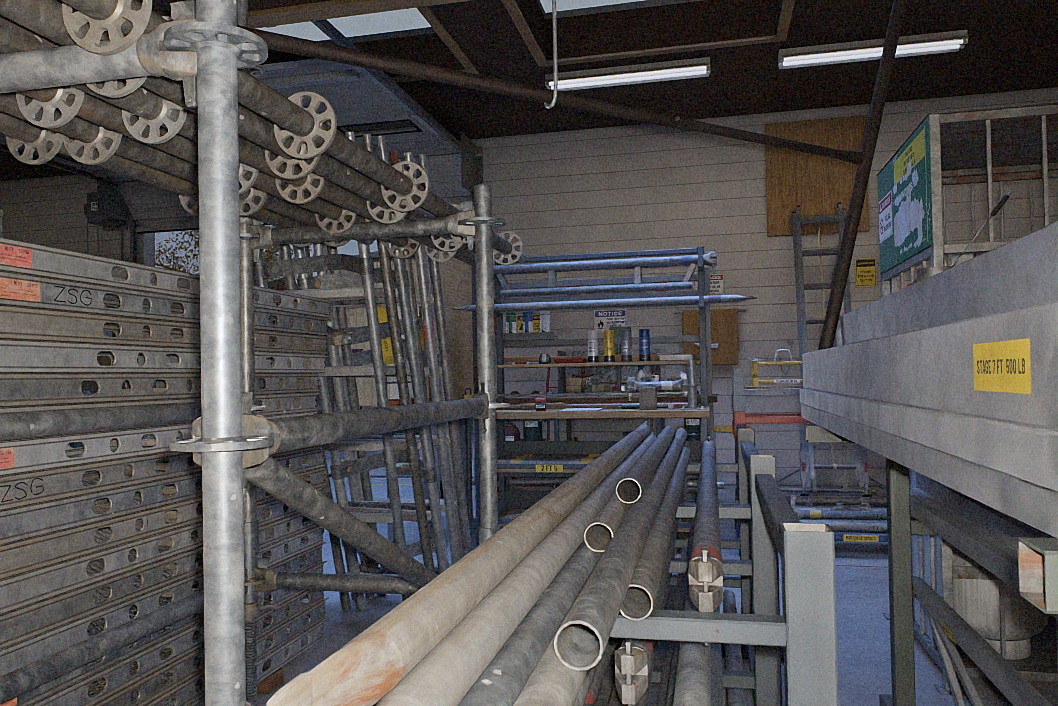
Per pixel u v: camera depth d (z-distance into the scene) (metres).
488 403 2.119
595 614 0.793
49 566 1.747
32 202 8.880
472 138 7.713
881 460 6.876
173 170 1.700
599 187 7.455
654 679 1.968
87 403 1.864
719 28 5.566
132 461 2.001
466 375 5.526
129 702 1.976
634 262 4.858
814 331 7.012
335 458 3.331
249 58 1.044
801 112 7.059
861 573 3.959
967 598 2.570
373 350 3.023
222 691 0.976
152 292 2.095
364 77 5.551
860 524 4.322
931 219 2.515
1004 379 0.788
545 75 6.093
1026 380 0.733
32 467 1.707
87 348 1.869
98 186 8.066
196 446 0.943
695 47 5.617
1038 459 0.678
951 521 1.874
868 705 2.399
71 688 1.794
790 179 7.053
